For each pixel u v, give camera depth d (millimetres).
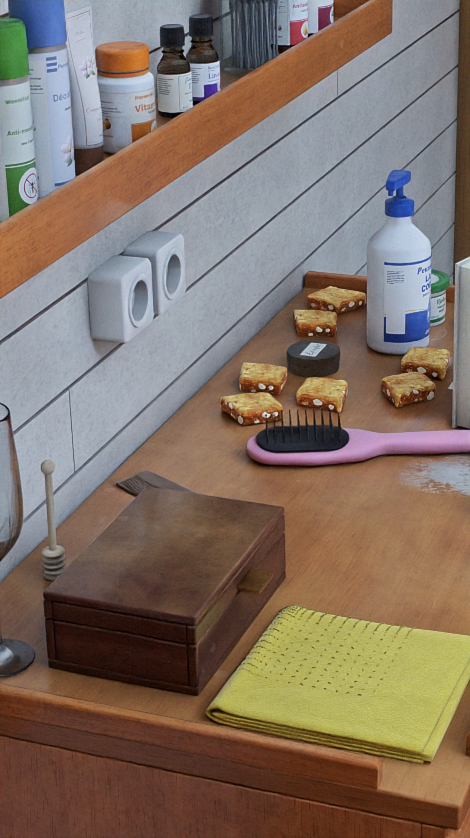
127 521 1467
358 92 2324
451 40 2744
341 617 1431
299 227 2166
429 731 1273
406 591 1487
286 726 1287
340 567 1529
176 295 1721
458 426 1799
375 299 1965
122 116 1495
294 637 1401
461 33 2781
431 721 1285
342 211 2323
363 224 2421
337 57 1866
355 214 2380
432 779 1239
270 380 1882
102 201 1365
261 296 2067
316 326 2036
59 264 1559
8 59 1282
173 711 1328
